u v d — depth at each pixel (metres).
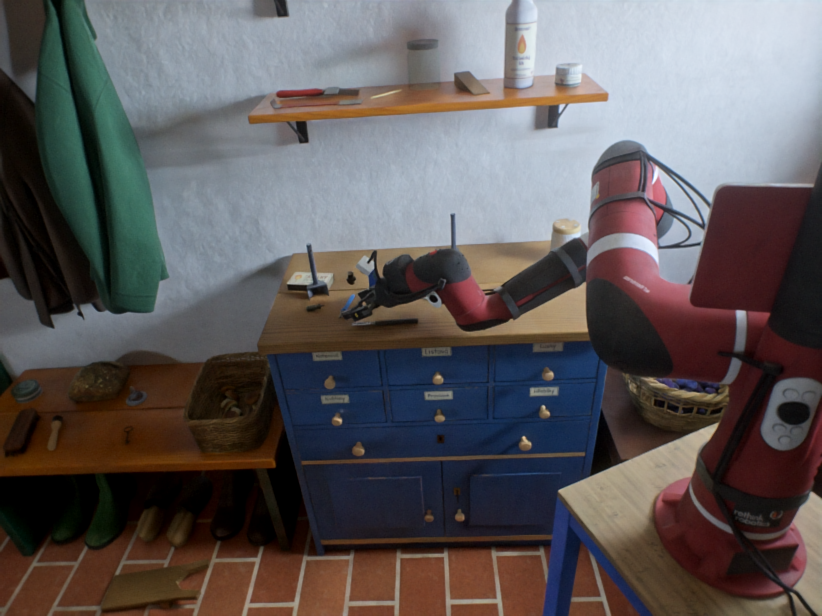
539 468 1.571
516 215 1.634
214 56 1.415
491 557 1.773
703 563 0.831
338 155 1.548
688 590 0.818
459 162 1.552
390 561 1.784
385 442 1.526
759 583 0.809
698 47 1.383
